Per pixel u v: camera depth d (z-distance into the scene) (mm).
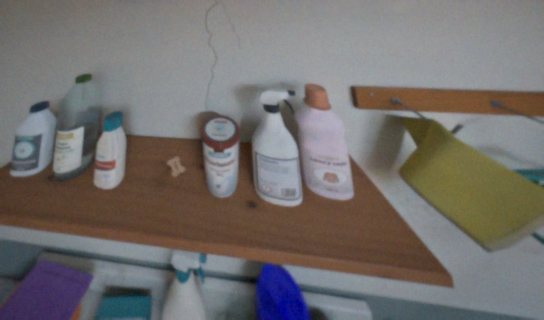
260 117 456
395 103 408
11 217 288
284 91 343
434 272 220
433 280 218
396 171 405
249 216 284
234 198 311
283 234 260
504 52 419
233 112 465
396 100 408
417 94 409
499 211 257
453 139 297
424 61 435
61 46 553
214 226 271
